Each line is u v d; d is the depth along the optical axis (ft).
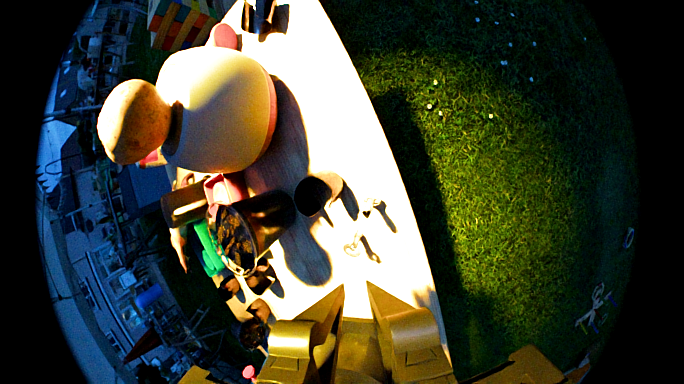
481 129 1.993
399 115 2.352
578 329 1.586
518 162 1.843
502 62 1.527
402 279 0.829
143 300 11.224
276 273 1.140
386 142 0.699
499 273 2.328
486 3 1.402
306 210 0.777
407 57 2.086
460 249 2.503
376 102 2.409
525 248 2.068
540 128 1.612
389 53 2.150
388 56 2.167
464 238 2.442
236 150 0.608
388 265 0.835
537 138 1.669
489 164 2.062
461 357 2.998
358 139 0.731
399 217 0.757
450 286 2.708
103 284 12.287
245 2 0.599
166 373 15.798
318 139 0.791
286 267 1.085
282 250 1.054
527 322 2.239
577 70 1.006
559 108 1.379
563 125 1.409
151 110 0.304
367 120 0.698
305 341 0.194
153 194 3.447
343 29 2.240
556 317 1.913
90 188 14.518
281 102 0.804
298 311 1.182
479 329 2.686
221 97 0.469
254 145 0.669
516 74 1.572
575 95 1.162
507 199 2.059
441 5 1.674
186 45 1.315
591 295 1.405
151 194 3.392
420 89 2.155
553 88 1.347
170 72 0.396
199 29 1.253
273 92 0.679
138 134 0.290
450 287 2.703
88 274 11.163
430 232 2.594
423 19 1.828
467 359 2.957
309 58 0.702
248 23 0.678
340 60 0.664
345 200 0.823
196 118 0.432
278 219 0.767
